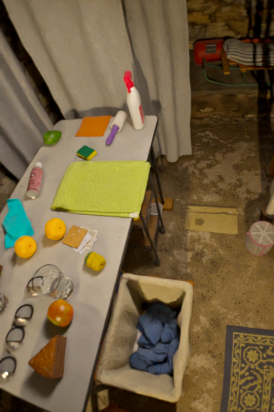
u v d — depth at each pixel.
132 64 1.174
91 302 0.660
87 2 0.935
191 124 2.229
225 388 1.006
